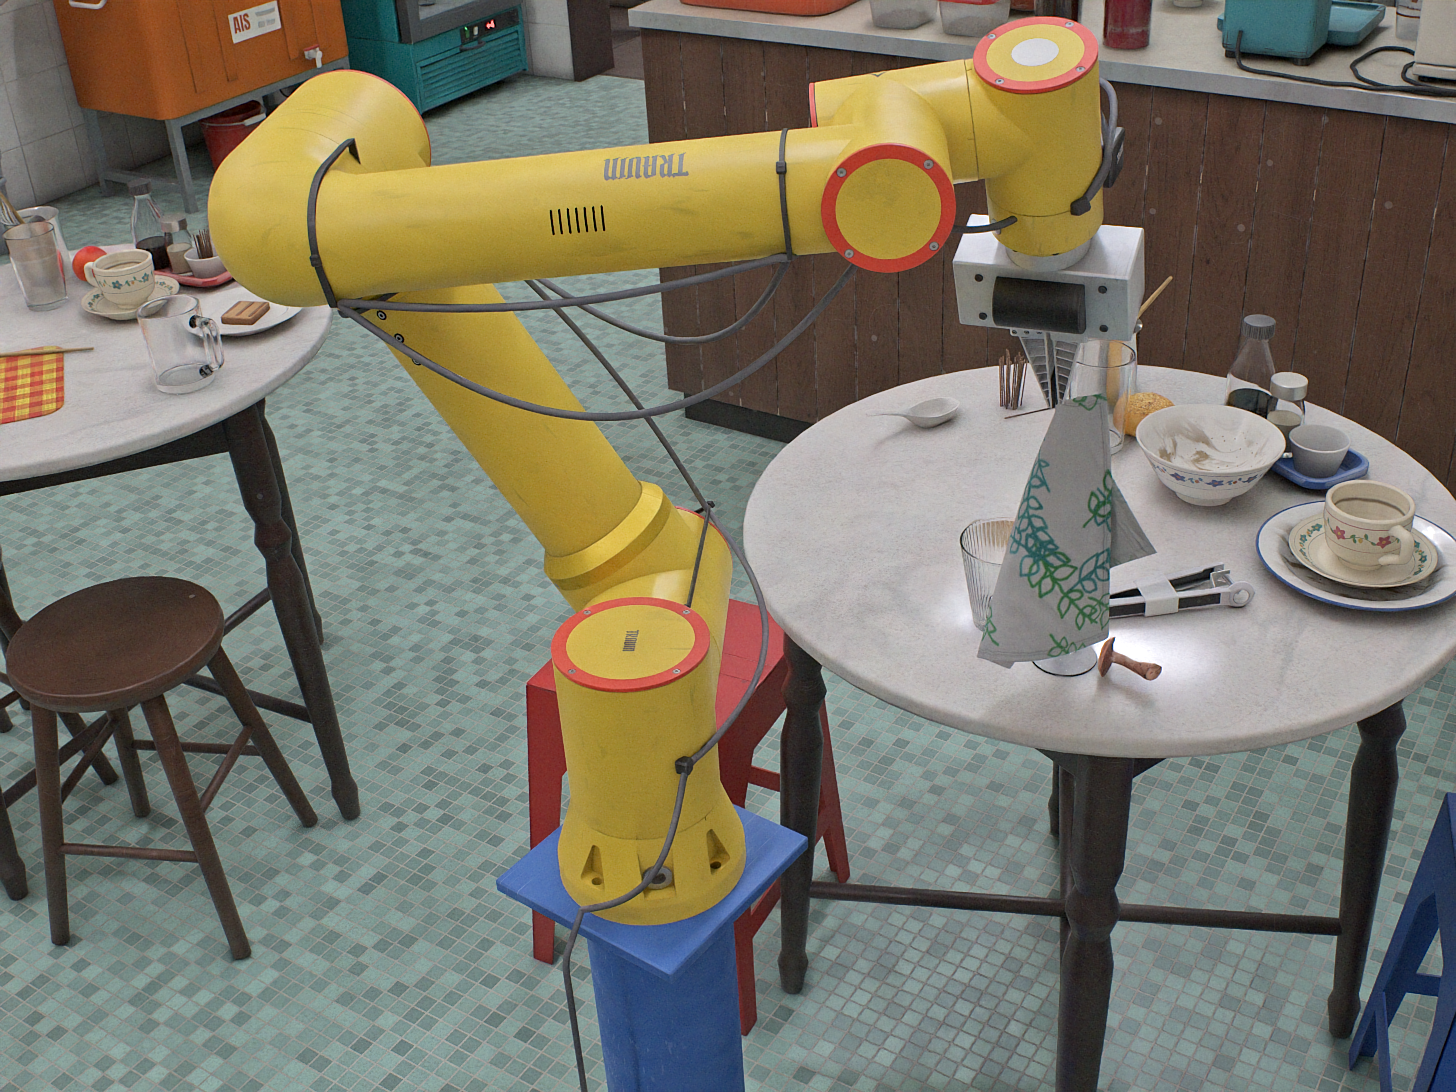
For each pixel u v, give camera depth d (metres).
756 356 3.358
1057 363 1.221
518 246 0.985
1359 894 1.888
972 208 2.922
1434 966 2.118
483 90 5.940
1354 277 2.600
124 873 2.406
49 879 2.229
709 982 1.300
